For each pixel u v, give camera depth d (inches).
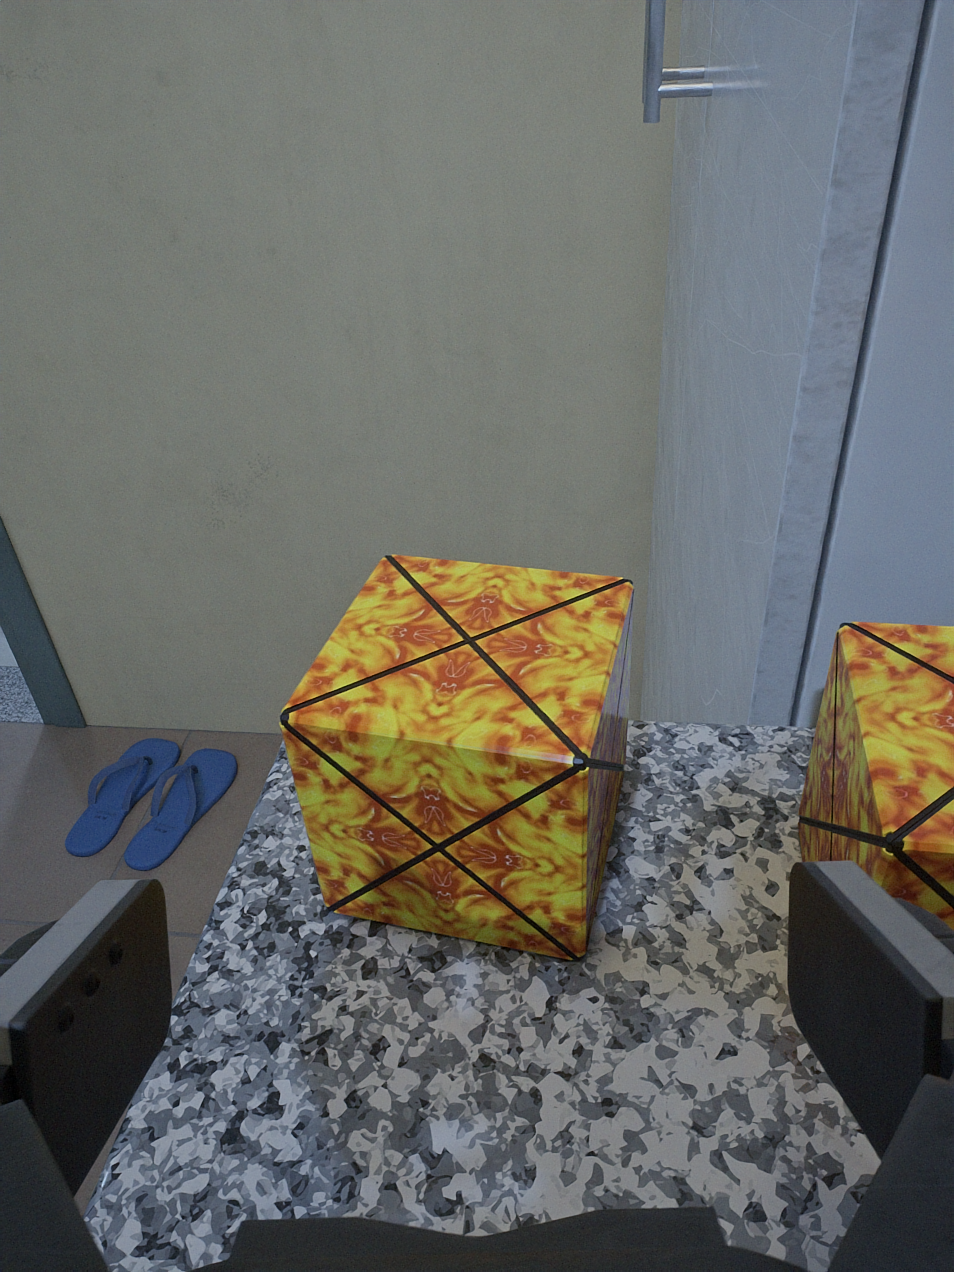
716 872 9.10
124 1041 4.24
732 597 15.45
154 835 55.56
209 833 56.05
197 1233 6.79
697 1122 7.23
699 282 23.45
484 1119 7.33
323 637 57.31
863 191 9.17
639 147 39.30
